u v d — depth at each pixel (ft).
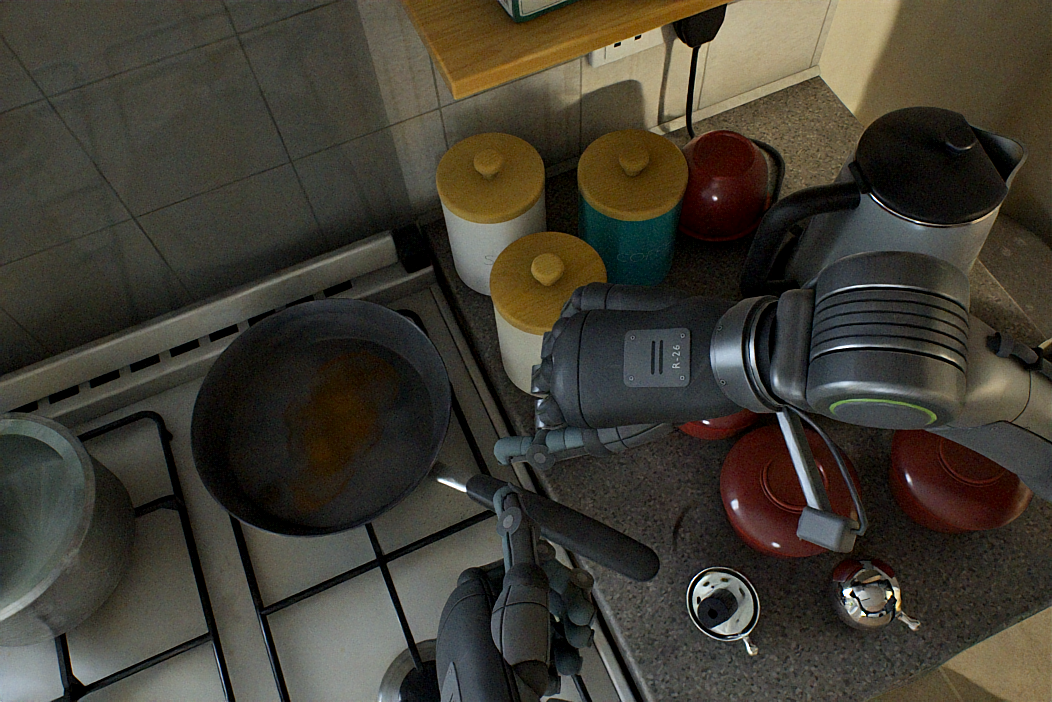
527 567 1.638
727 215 2.860
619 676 2.451
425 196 3.064
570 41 2.129
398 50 2.496
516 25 2.165
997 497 2.257
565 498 2.616
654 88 3.097
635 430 1.722
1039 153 4.388
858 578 2.255
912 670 2.334
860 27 3.349
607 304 1.760
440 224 3.138
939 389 1.300
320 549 2.699
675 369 1.634
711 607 2.246
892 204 2.204
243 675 2.530
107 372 2.883
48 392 2.843
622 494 2.613
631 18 2.155
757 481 2.304
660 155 2.650
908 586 2.439
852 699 2.307
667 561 2.509
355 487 2.628
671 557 2.514
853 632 2.387
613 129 3.191
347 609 2.606
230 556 2.704
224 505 2.481
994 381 1.423
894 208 2.206
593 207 2.609
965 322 1.372
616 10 2.171
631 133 2.698
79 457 2.394
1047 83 4.180
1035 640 5.140
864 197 2.273
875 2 3.262
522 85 2.815
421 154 2.883
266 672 2.531
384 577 2.508
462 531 2.702
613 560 2.258
